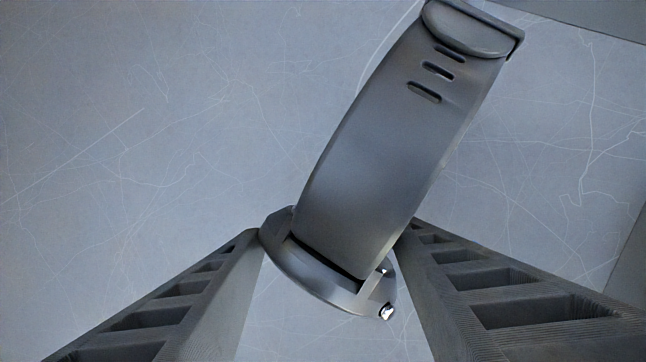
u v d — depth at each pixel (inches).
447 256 2.61
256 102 5.90
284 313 5.78
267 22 5.87
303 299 5.72
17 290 6.84
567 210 4.98
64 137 6.64
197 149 6.11
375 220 2.50
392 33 5.47
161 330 2.04
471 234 5.22
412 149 2.41
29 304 6.78
